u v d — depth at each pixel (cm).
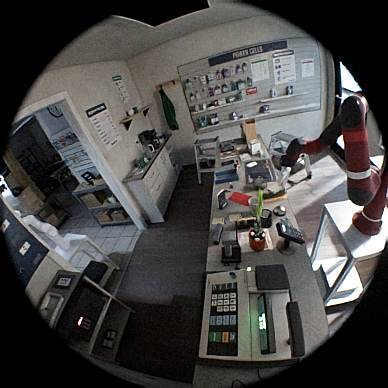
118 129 248.4
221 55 257.6
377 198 75.4
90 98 199.1
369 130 179.9
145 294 195.3
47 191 572.5
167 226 275.3
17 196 296.4
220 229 116.4
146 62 279.7
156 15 114.5
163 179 299.7
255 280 71.0
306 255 89.7
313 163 290.3
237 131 337.9
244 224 114.1
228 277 78.9
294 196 245.9
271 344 48.6
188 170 401.9
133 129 286.6
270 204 126.6
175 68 281.5
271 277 68.6
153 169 270.3
